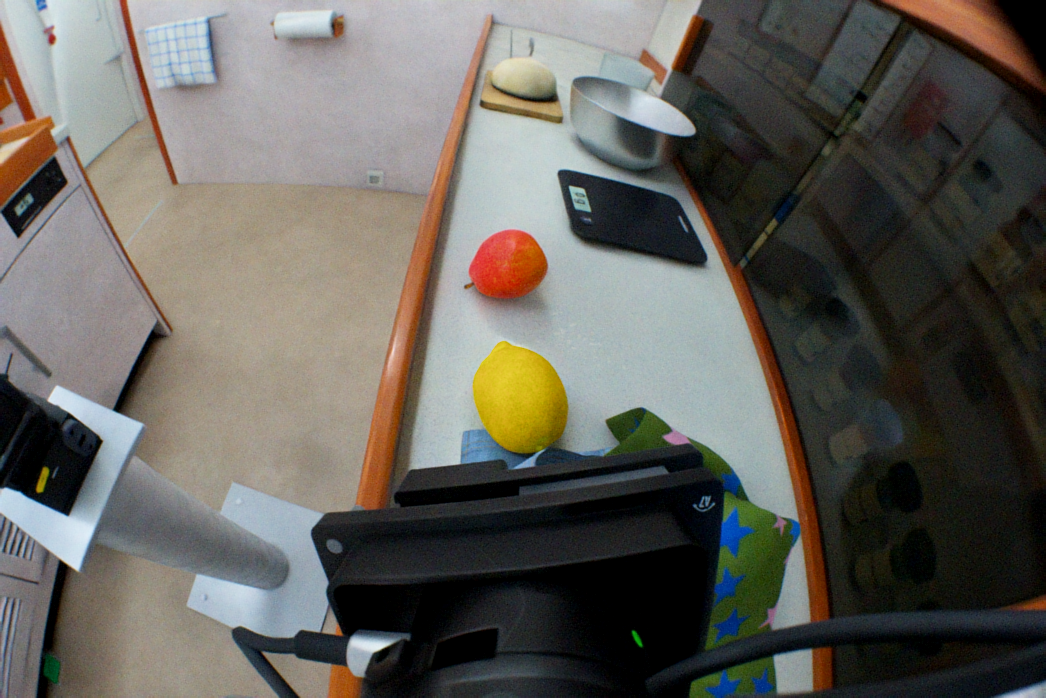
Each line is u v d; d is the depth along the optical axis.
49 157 0.584
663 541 0.076
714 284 0.527
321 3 1.095
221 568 0.665
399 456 0.339
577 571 0.083
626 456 0.111
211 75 1.256
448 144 0.524
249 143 1.651
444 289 0.435
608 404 0.395
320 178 1.860
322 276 1.589
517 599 0.073
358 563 0.088
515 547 0.085
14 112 1.116
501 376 0.311
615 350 0.431
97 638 0.813
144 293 1.147
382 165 1.799
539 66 0.681
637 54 1.221
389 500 0.309
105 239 0.892
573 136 0.688
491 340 0.411
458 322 0.416
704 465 0.291
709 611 0.097
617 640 0.066
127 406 1.187
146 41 1.075
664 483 0.091
